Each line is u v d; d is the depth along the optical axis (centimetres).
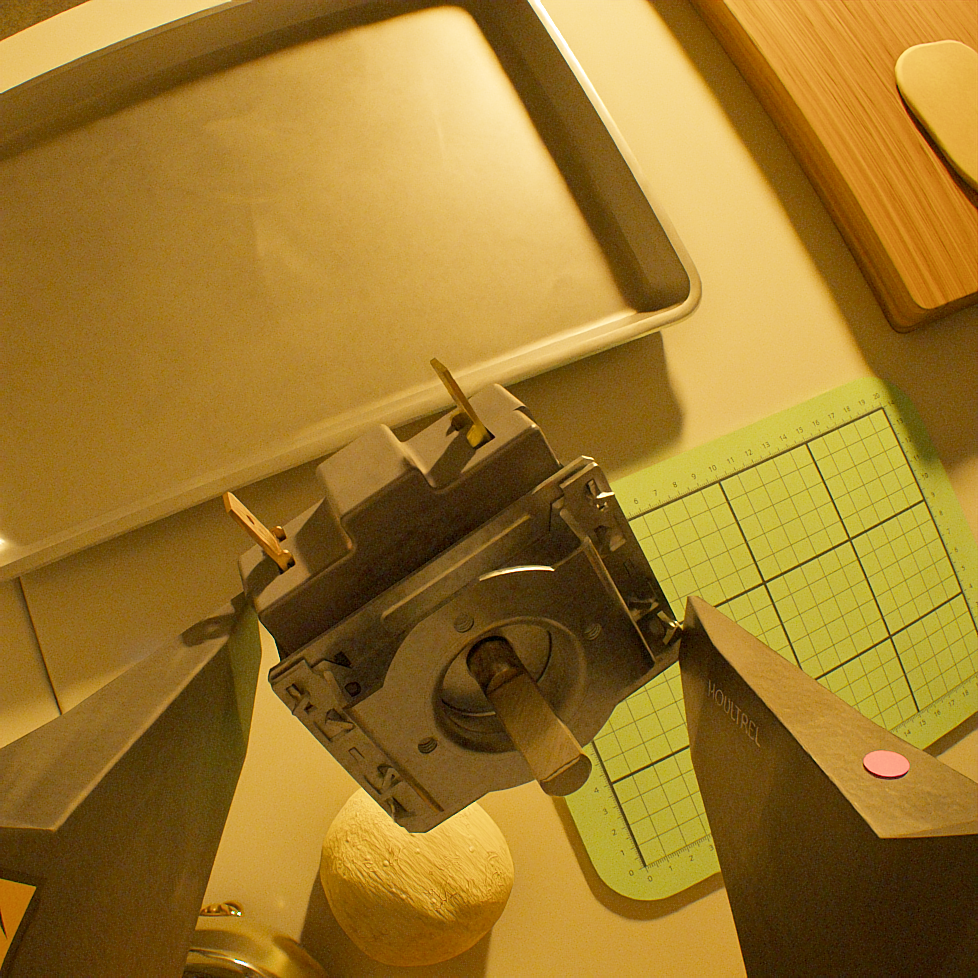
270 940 31.0
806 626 40.5
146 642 38.7
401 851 33.0
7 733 37.1
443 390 41.1
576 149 46.0
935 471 42.8
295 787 37.6
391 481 11.0
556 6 48.8
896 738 8.5
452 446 11.9
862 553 41.5
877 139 44.6
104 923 7.8
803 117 44.7
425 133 45.7
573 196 45.3
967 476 43.2
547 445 11.4
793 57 45.6
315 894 36.5
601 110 44.4
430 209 44.6
